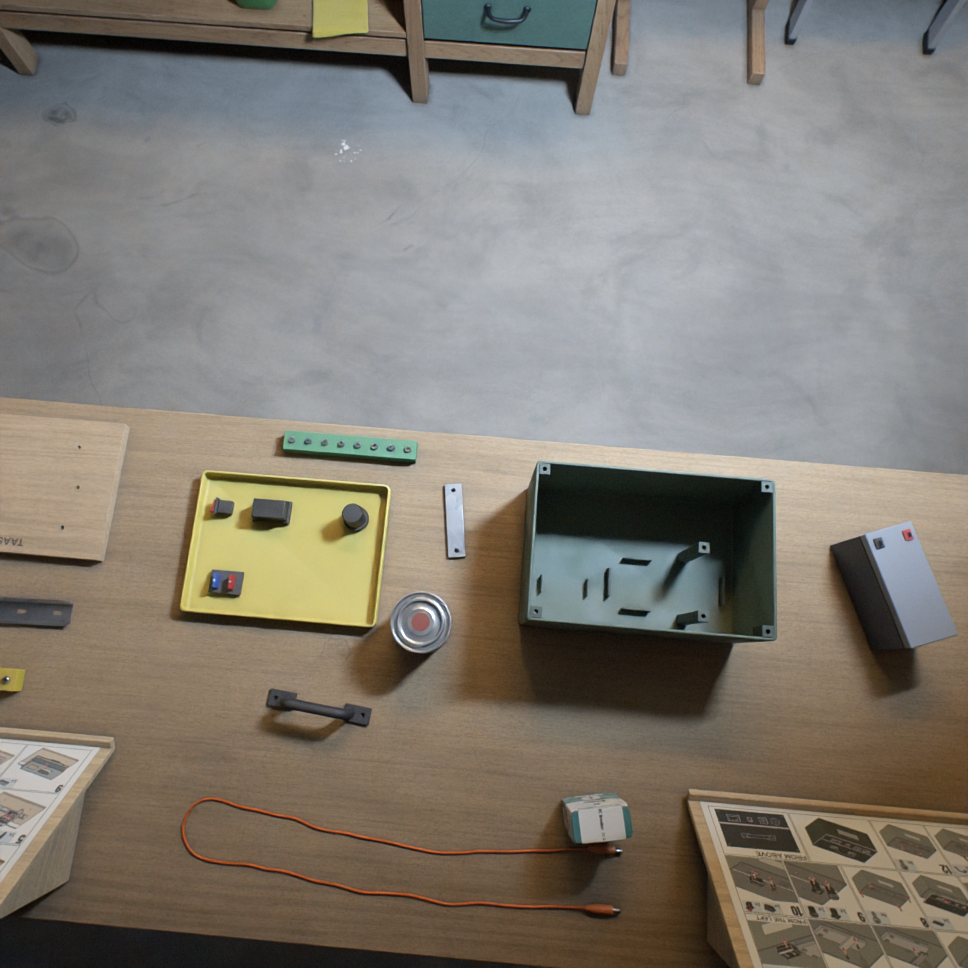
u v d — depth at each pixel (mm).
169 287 2049
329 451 1040
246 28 1984
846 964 745
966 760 964
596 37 1903
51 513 1022
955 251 2072
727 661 992
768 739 970
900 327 2020
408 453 1039
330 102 2183
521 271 2059
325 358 2001
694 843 941
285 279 2054
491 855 938
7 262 2067
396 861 937
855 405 1970
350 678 987
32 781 894
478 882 931
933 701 980
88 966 1671
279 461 1055
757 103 2181
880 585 932
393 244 2078
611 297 2041
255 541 1026
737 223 2092
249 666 991
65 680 987
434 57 2023
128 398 1976
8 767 912
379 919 922
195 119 2171
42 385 1985
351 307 2035
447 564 1022
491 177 2126
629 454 1057
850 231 2086
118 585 1016
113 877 933
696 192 2115
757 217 2096
